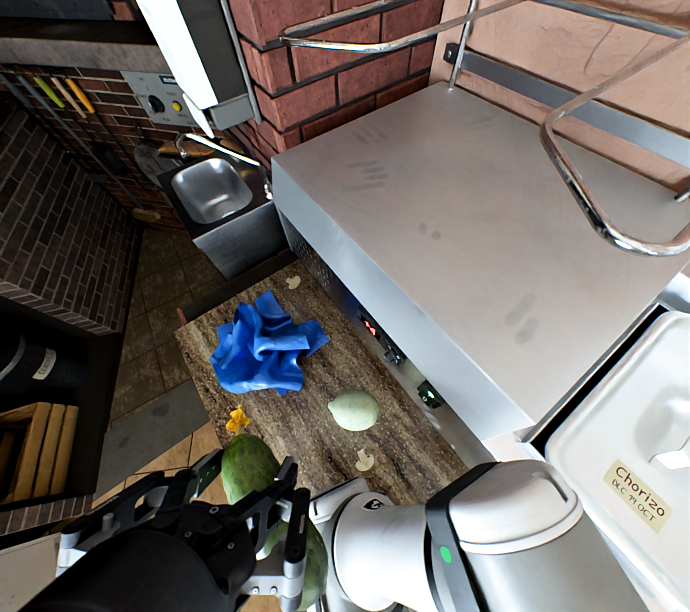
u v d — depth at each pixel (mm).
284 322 619
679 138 342
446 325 290
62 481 1198
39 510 1012
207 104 442
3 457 1237
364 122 492
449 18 497
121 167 1457
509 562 120
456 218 366
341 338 607
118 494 166
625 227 346
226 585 120
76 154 1515
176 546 109
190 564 107
